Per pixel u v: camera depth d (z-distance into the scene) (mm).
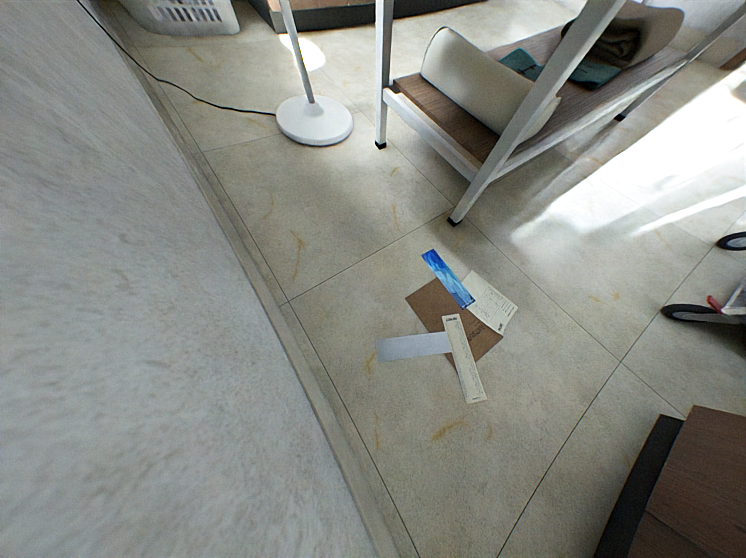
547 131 596
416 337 516
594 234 735
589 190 835
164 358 186
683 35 1409
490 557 374
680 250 735
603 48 797
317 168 738
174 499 141
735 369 570
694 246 748
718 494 341
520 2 1662
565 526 402
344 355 482
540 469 431
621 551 380
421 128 585
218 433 189
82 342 148
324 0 1066
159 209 324
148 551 123
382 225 660
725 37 1337
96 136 312
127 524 122
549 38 866
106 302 175
